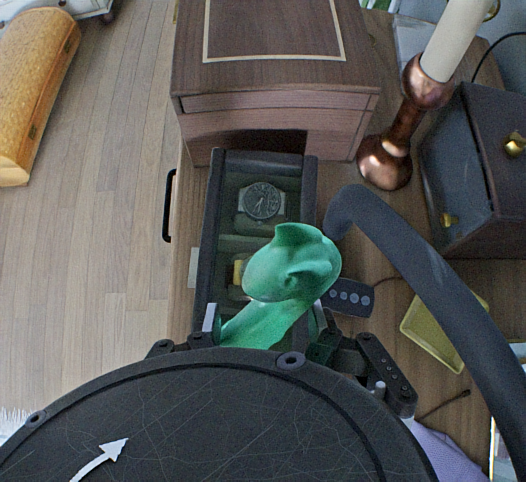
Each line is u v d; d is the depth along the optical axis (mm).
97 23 1416
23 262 1327
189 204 440
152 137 1353
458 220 349
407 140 368
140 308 1305
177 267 435
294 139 385
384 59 454
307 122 353
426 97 277
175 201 442
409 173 427
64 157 1357
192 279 367
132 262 1317
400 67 440
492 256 407
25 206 1345
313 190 352
